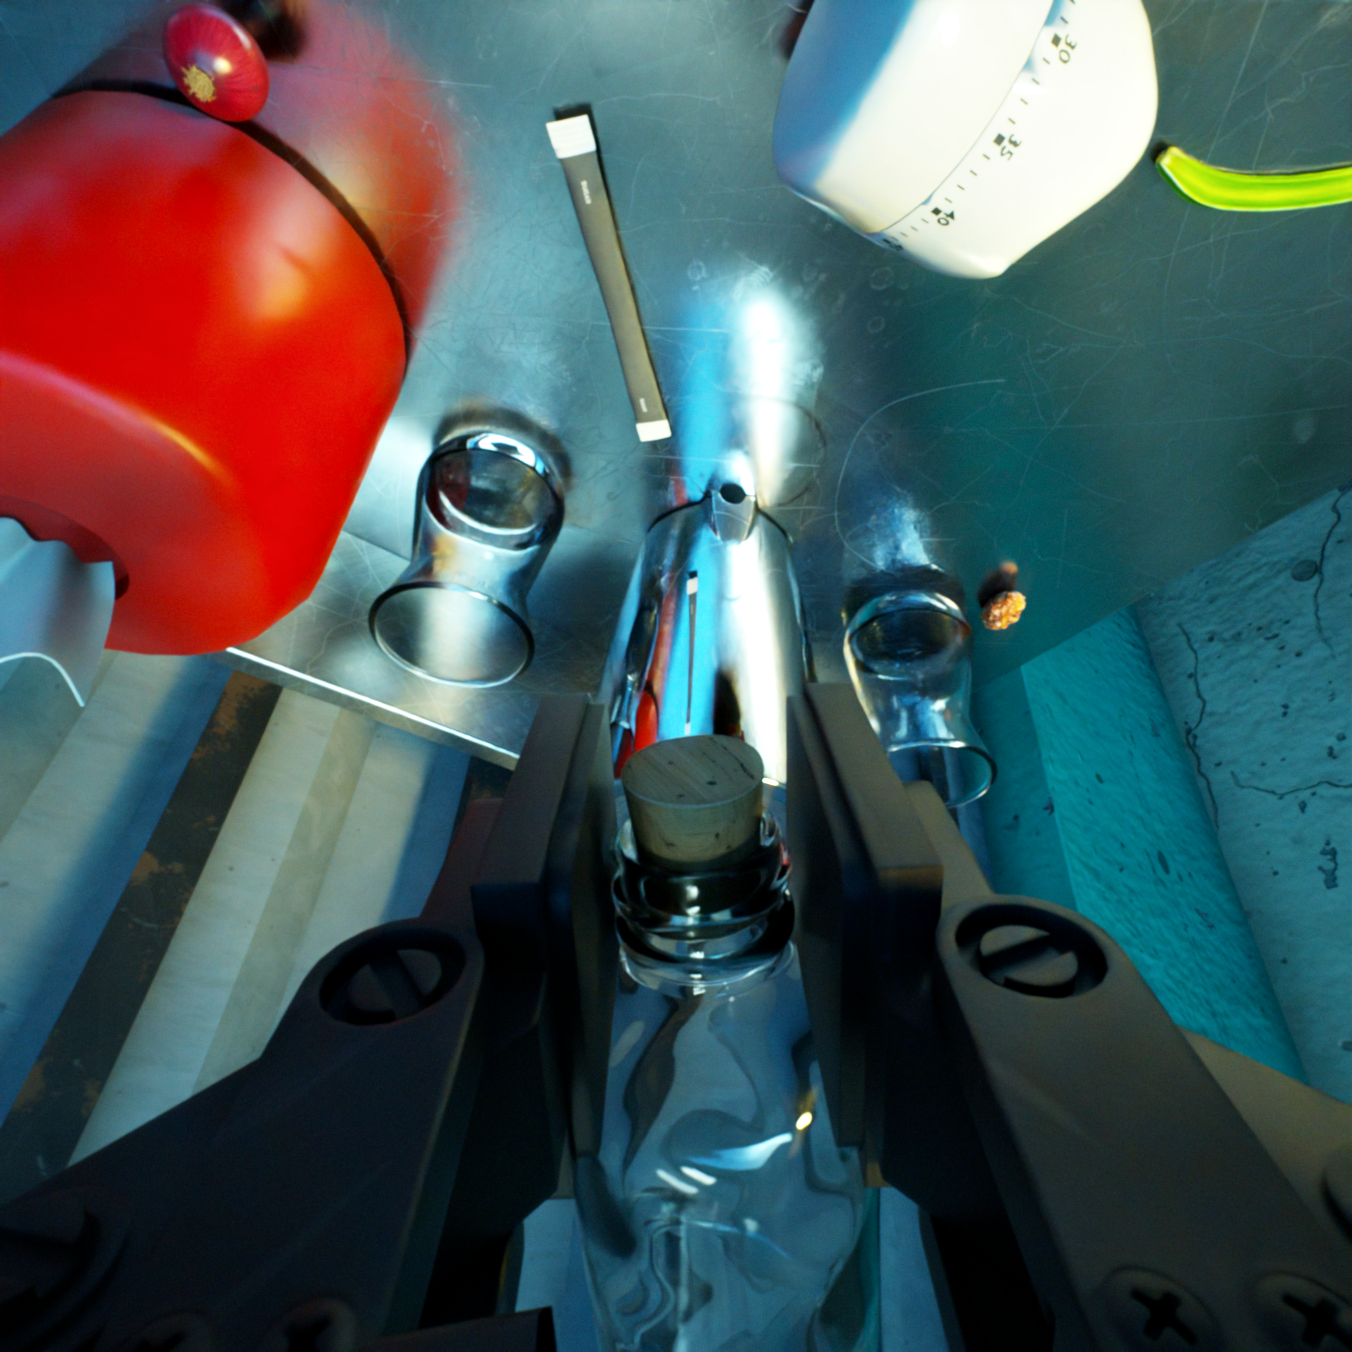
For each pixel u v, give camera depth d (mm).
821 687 96
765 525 364
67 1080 299
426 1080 50
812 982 87
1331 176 256
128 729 400
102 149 235
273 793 395
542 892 65
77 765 382
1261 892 800
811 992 89
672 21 235
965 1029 53
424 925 63
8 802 358
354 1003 57
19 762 363
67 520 229
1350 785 776
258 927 366
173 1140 54
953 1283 60
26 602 216
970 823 749
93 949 319
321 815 414
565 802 77
